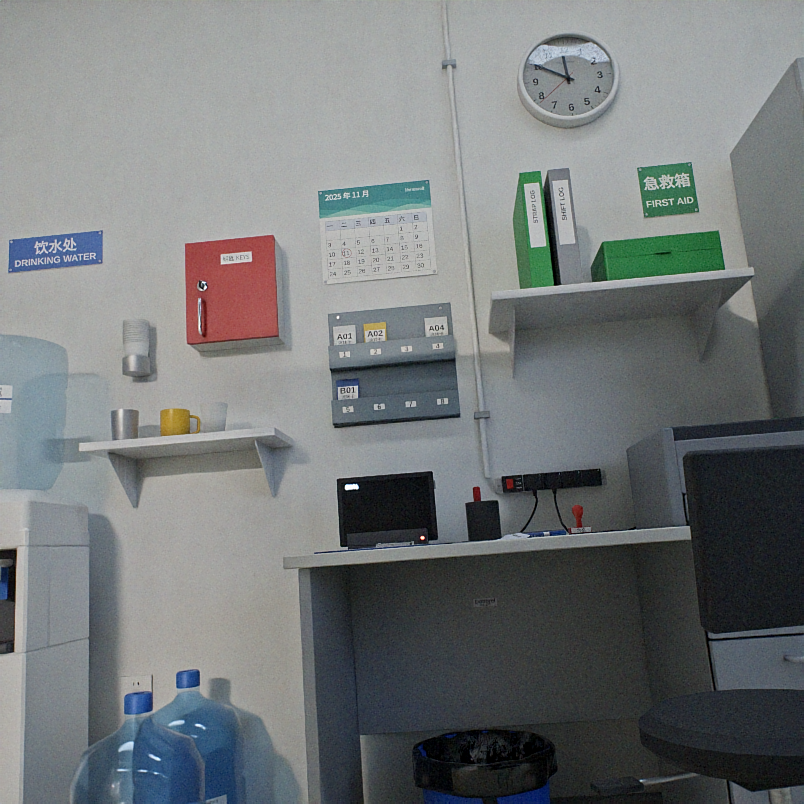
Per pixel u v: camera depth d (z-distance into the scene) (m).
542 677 1.906
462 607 1.952
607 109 2.298
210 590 2.119
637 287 1.888
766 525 0.850
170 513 2.168
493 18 2.385
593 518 2.076
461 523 2.101
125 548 2.159
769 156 1.954
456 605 1.955
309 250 2.286
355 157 2.332
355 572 1.989
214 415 2.025
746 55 2.297
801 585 0.847
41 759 1.767
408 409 2.141
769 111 1.932
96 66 2.461
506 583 1.955
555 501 2.034
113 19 2.490
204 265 2.195
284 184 2.333
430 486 1.950
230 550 2.135
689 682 1.540
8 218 2.383
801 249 1.825
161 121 2.406
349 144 2.341
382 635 1.955
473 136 2.315
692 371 2.131
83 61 2.468
